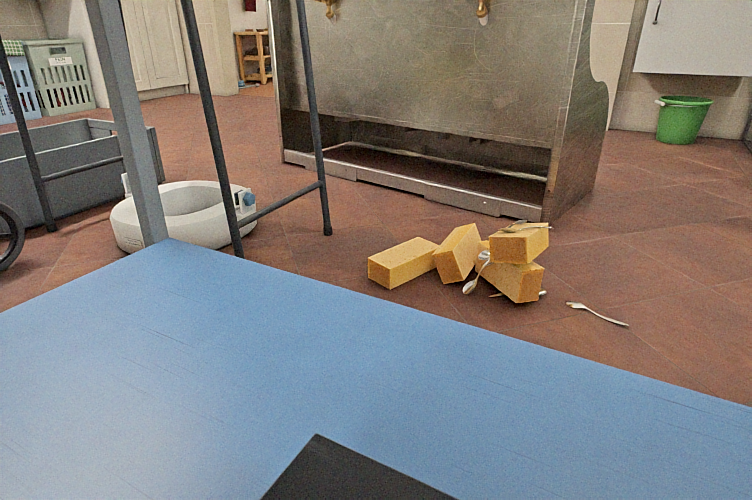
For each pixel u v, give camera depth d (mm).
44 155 1432
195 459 420
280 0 1841
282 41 1911
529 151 1846
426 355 547
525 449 428
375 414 466
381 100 1706
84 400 486
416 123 1646
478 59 1429
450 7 1427
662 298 1074
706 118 2454
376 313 625
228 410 472
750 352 900
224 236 1306
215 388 501
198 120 2976
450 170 1975
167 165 2071
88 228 1455
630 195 1687
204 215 1279
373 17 1607
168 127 2792
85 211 1583
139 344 569
